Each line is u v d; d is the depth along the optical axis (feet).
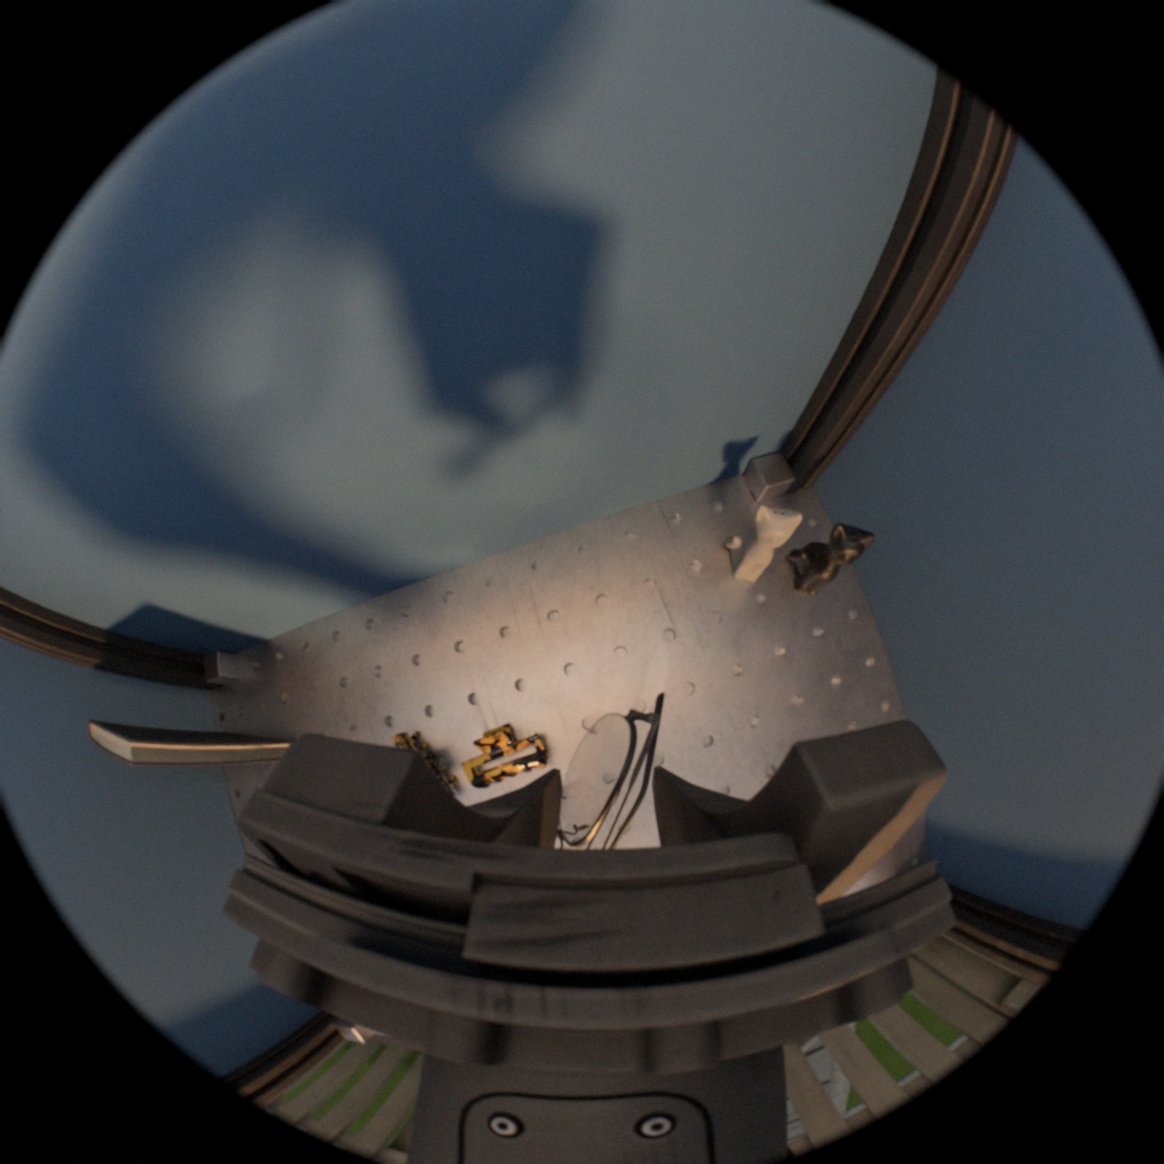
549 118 0.252
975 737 0.713
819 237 0.472
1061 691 0.394
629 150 0.314
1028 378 0.355
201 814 0.948
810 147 0.285
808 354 0.813
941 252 0.348
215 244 0.219
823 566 1.081
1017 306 0.293
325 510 0.824
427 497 0.940
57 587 0.419
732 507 1.360
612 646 1.257
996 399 0.468
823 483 1.281
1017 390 0.398
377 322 0.470
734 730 1.145
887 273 0.513
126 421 0.327
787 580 1.267
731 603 1.263
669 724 1.171
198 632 1.060
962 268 0.370
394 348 0.527
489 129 0.251
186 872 0.691
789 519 0.961
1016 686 0.557
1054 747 0.391
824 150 0.284
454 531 1.140
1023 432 0.424
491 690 1.247
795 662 1.186
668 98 0.232
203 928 0.577
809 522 1.348
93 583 0.532
